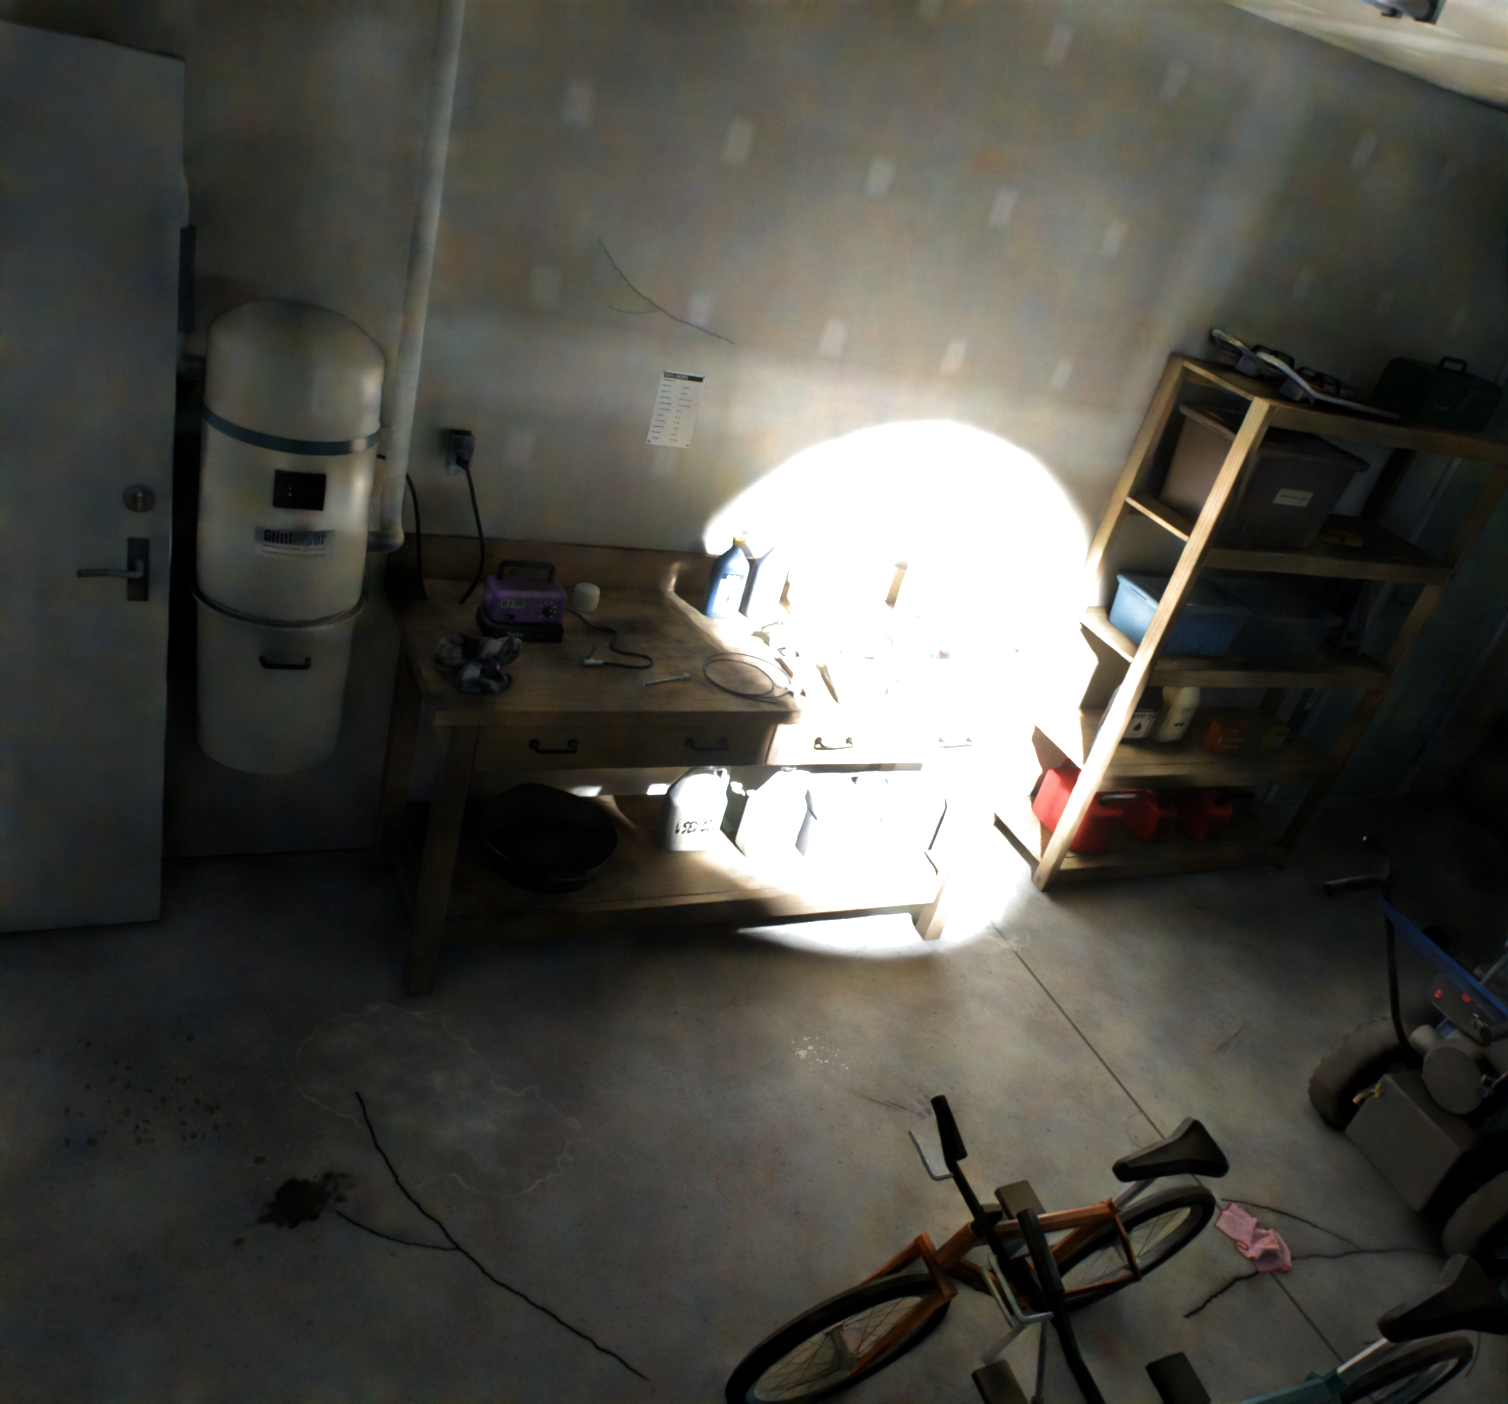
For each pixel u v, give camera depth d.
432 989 3.192
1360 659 4.588
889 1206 3.008
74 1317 2.287
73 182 2.231
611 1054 3.189
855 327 3.345
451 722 2.719
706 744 3.125
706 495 3.442
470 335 2.935
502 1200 2.737
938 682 3.489
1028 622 4.243
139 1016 2.900
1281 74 3.459
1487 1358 3.098
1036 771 4.704
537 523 3.277
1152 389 3.898
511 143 2.742
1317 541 4.161
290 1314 2.398
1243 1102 3.691
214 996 3.009
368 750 3.445
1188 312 3.788
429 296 2.848
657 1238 2.759
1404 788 5.890
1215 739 4.526
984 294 3.455
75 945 3.029
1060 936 4.175
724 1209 2.873
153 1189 2.542
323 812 3.496
